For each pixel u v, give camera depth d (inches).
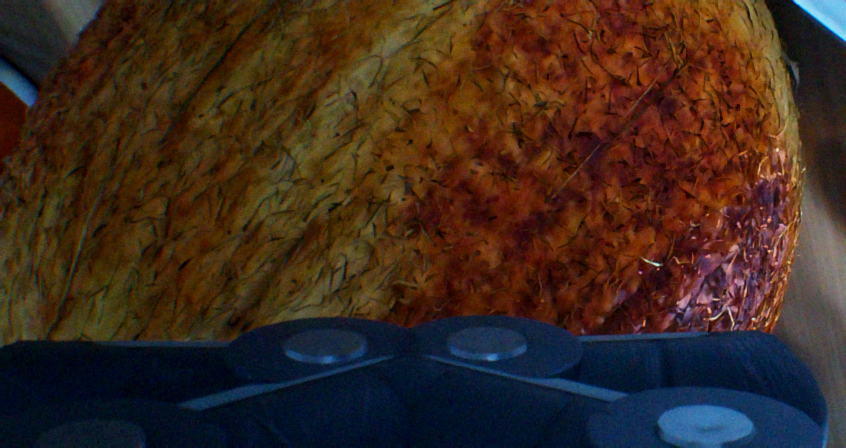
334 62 7.95
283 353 5.11
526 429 4.69
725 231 8.95
